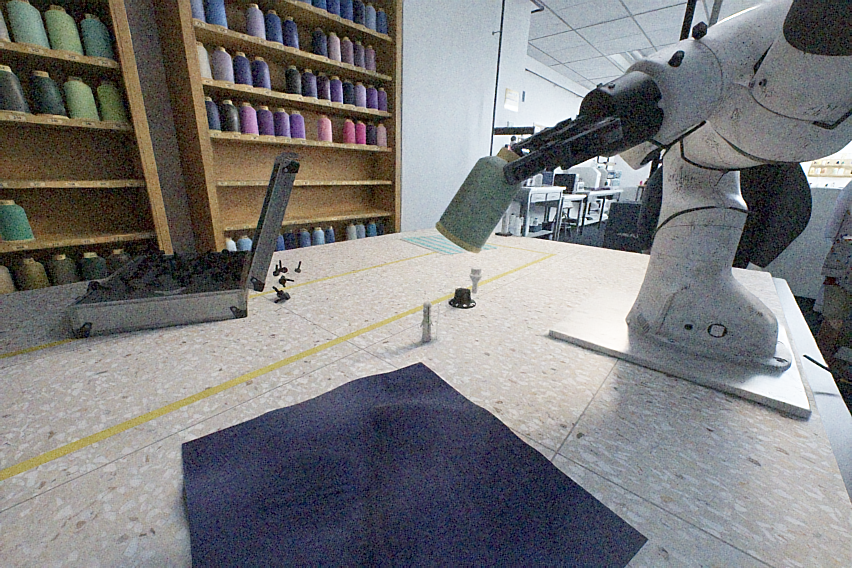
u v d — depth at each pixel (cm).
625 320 64.9
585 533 27.4
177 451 34.4
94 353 51.7
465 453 34.9
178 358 51.0
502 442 36.4
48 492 29.8
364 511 28.7
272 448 34.9
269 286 83.0
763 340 50.7
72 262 103.2
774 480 32.9
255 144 142.6
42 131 99.8
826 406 44.4
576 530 27.6
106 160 111.0
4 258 99.9
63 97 101.2
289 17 130.1
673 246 55.4
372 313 68.9
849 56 25.4
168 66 118.0
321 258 110.4
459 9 247.5
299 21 142.1
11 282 95.4
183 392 43.4
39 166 100.9
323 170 167.8
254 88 124.2
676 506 30.0
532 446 36.2
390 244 134.2
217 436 36.3
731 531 28.0
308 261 106.4
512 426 39.0
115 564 24.6
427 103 245.3
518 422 39.7
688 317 54.9
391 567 23.9
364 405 41.6
